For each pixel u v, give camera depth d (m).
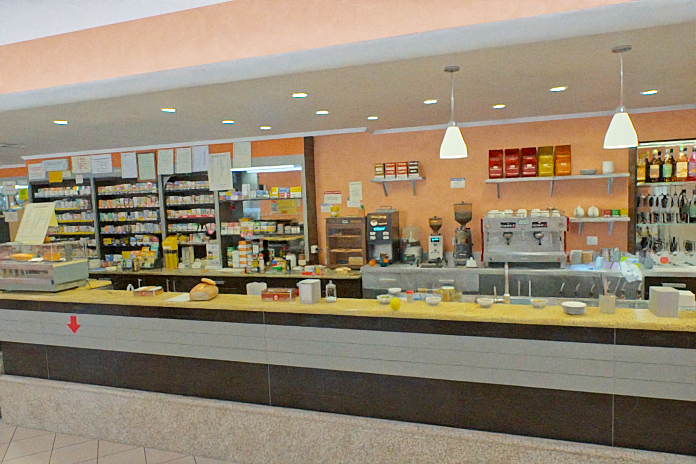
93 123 4.042
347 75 2.745
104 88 3.011
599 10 2.107
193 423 3.270
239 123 4.351
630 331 2.363
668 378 2.337
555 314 2.523
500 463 2.621
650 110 4.366
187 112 3.705
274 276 5.005
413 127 5.055
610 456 2.417
